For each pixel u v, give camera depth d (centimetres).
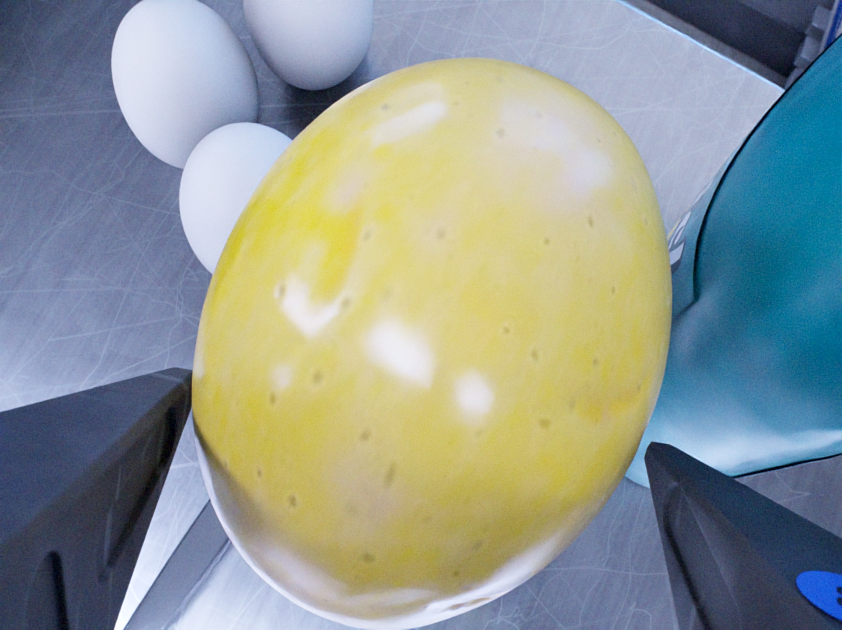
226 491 8.5
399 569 7.9
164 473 9.3
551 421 7.6
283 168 8.6
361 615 8.6
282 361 7.6
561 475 7.9
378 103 8.4
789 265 10.6
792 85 13.9
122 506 8.1
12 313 22.5
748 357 11.7
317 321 7.5
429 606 8.4
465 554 7.8
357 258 7.5
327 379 7.4
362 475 7.5
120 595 8.1
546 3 25.8
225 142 18.1
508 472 7.6
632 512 21.3
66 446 7.3
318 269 7.6
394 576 7.9
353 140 8.1
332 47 21.5
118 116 24.3
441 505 7.5
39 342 22.2
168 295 22.7
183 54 19.1
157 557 20.7
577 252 7.7
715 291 12.0
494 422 7.4
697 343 12.7
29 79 24.6
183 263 23.0
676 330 13.4
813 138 10.7
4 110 24.3
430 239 7.3
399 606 8.3
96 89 24.5
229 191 17.8
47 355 22.1
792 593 6.9
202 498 21.2
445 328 7.2
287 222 8.0
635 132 24.5
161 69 19.0
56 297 22.6
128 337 22.3
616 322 8.0
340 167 8.0
